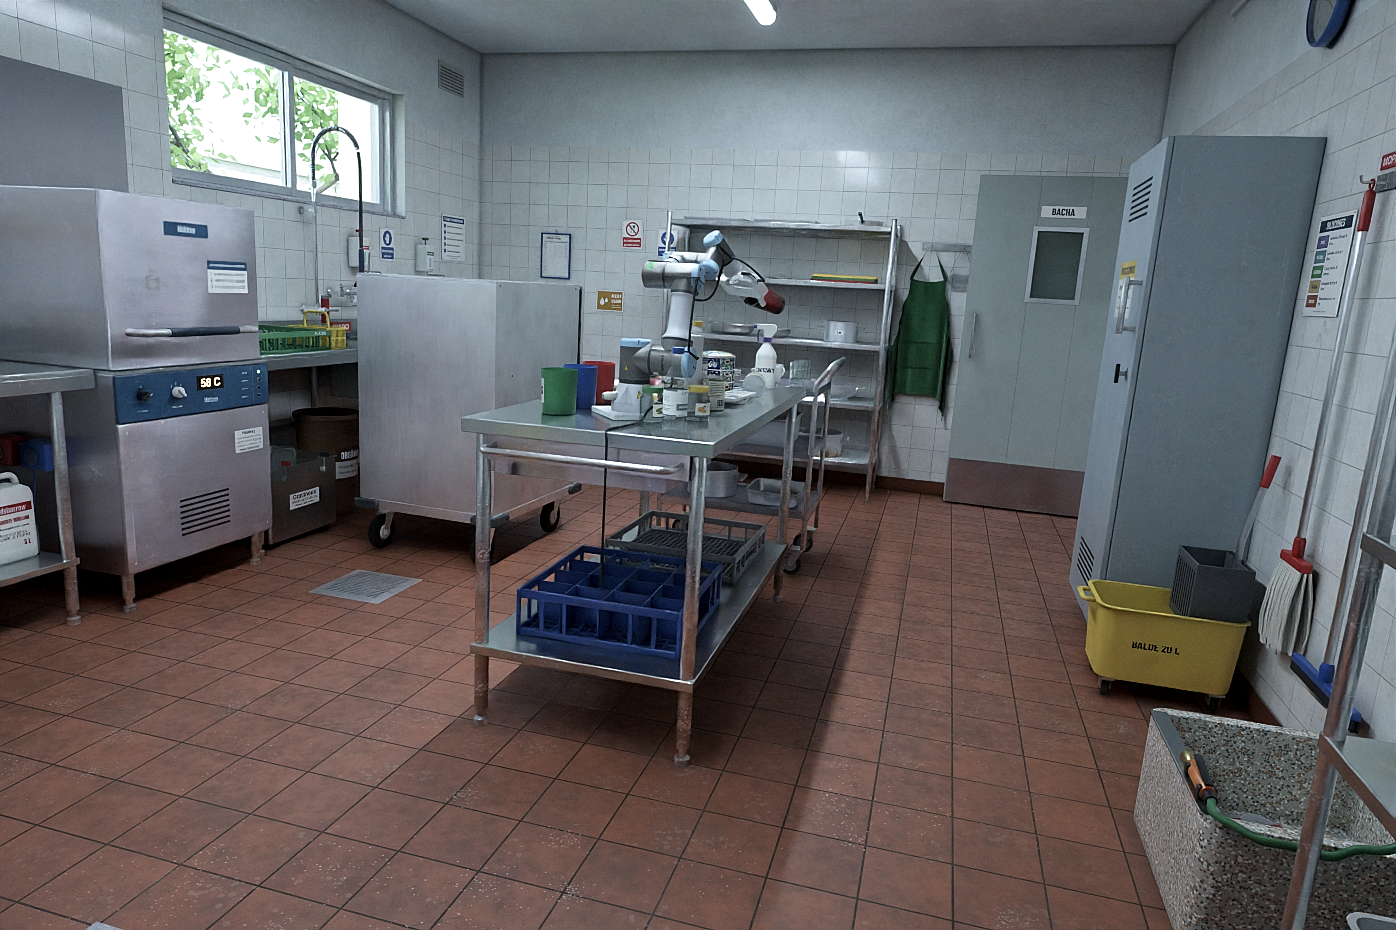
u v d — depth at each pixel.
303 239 4.818
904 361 5.868
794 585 3.968
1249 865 1.744
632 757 2.444
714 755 2.480
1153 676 2.927
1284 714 2.667
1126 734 2.746
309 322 4.908
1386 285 2.339
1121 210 5.188
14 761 2.253
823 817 2.215
